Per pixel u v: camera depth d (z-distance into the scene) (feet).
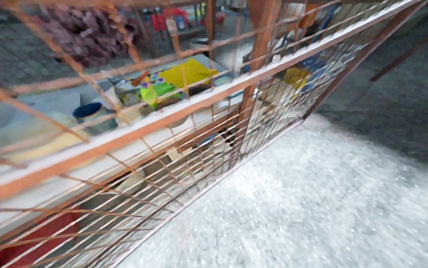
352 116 5.259
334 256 2.902
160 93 1.937
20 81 7.713
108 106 1.906
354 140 4.574
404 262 2.943
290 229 3.114
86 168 1.337
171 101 1.784
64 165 0.827
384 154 4.259
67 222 2.827
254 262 2.815
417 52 7.893
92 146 0.848
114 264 2.761
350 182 3.745
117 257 2.810
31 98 2.107
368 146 4.428
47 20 9.124
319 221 3.212
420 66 7.069
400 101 5.664
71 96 2.035
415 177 3.873
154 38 12.715
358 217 3.289
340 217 3.272
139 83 2.332
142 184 3.174
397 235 3.155
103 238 2.621
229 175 3.905
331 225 3.178
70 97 2.019
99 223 2.766
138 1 0.586
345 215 3.299
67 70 8.611
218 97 1.223
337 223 3.204
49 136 0.734
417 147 4.407
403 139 4.581
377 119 5.124
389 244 3.064
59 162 0.800
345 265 2.846
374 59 7.863
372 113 5.320
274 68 1.455
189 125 1.648
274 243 2.975
